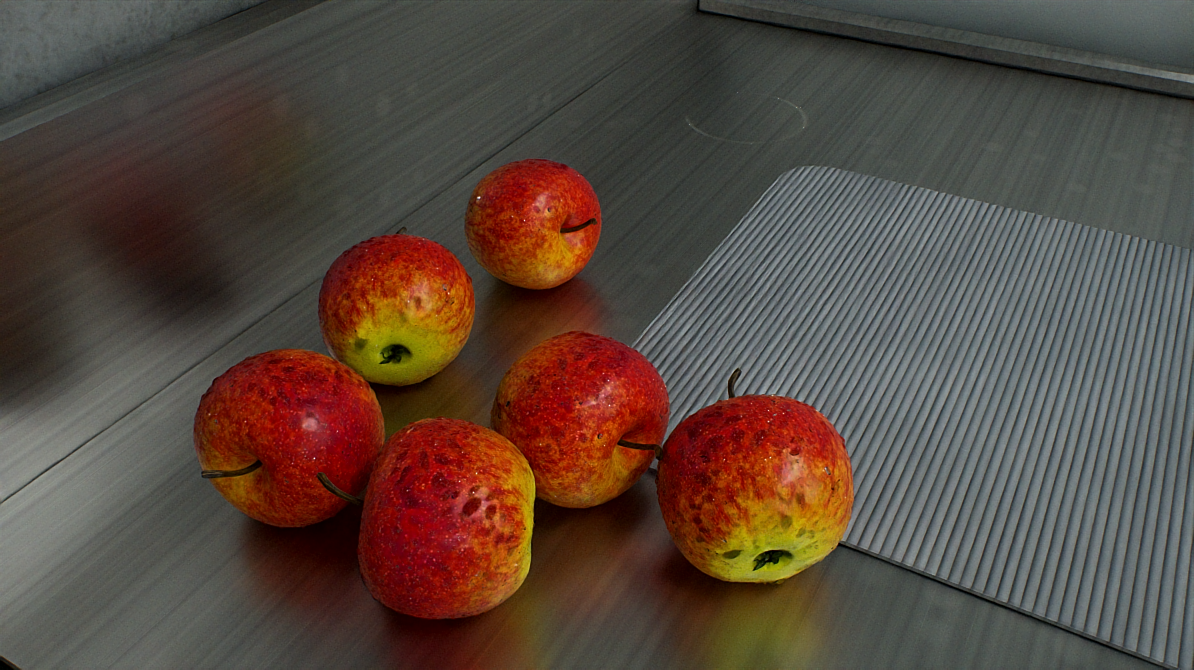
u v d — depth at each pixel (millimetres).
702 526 365
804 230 608
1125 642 371
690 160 689
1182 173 667
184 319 497
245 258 521
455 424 375
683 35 880
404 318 455
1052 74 802
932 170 674
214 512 431
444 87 627
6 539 420
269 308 548
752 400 380
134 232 456
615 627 381
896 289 557
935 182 661
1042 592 389
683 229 616
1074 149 697
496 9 651
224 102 480
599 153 699
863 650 372
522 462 375
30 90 419
